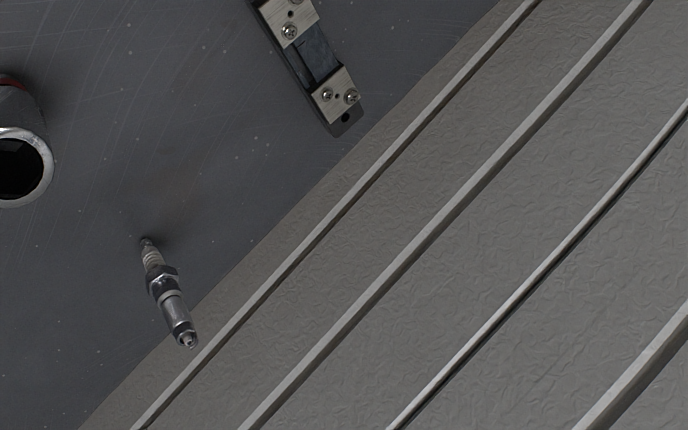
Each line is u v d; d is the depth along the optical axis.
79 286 0.297
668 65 0.432
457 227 0.468
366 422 0.431
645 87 0.435
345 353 0.469
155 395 0.564
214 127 0.292
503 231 0.444
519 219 0.442
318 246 0.540
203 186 0.308
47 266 0.280
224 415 0.506
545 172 0.448
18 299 0.279
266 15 0.251
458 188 0.485
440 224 0.483
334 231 0.538
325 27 0.296
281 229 0.578
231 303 0.566
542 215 0.433
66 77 0.236
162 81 0.262
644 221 0.389
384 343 0.454
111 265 0.302
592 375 0.362
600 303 0.380
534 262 0.419
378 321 0.466
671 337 0.349
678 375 0.332
